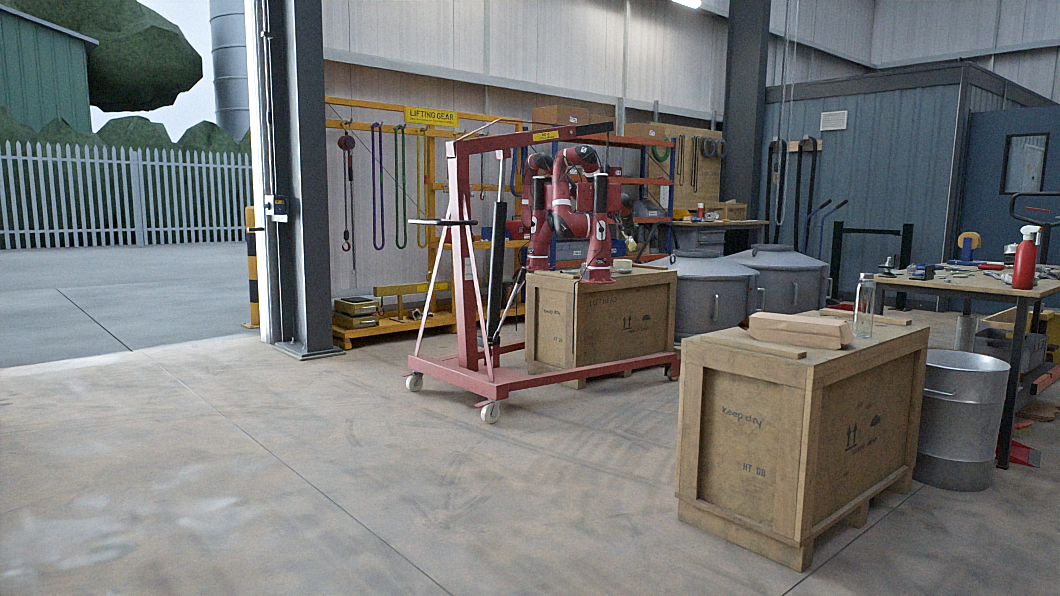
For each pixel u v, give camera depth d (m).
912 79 6.959
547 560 2.073
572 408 3.588
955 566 2.071
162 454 2.877
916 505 2.487
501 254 3.672
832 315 2.739
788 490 2.000
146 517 2.314
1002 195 6.606
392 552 2.108
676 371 4.151
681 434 2.281
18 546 2.113
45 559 2.041
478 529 2.262
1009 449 2.824
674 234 6.541
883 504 2.492
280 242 4.840
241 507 2.398
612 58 7.239
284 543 2.154
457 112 5.662
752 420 2.093
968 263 3.761
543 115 6.124
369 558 2.071
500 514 2.372
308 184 4.478
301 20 4.317
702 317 4.640
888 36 11.258
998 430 2.619
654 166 7.533
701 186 8.189
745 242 8.445
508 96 6.350
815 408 1.946
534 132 3.729
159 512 2.352
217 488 2.551
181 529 2.235
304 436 3.115
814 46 9.769
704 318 4.640
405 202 5.287
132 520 2.292
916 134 6.983
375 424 3.293
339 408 3.534
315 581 1.943
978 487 2.612
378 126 5.019
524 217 4.494
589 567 2.037
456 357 3.959
